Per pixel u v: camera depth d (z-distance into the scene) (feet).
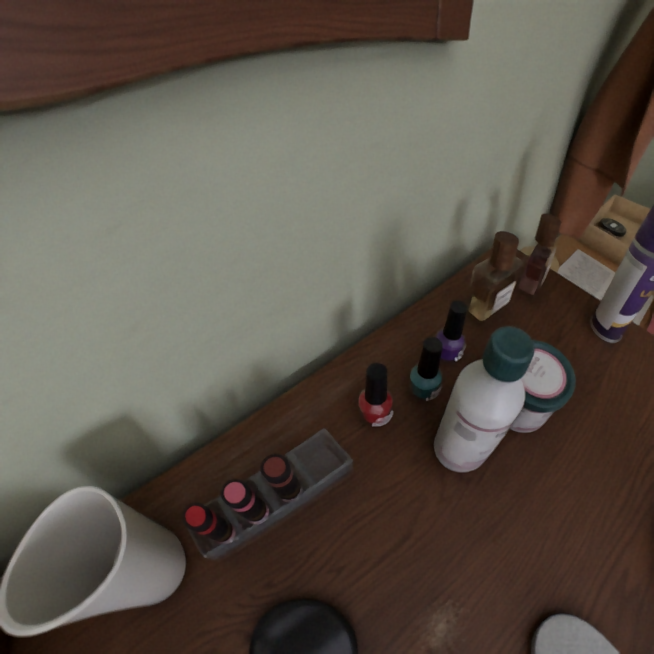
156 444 0.893
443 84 0.829
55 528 0.547
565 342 1.107
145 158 0.503
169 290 0.684
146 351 0.722
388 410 0.927
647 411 0.870
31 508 0.689
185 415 0.913
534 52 1.001
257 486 0.864
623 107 1.362
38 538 0.515
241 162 0.631
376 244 1.049
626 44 1.506
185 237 0.645
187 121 0.512
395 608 0.624
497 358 0.563
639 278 0.874
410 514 0.786
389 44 0.652
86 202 0.473
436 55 0.749
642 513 0.681
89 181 0.458
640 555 0.625
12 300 0.460
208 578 0.686
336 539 0.757
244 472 0.893
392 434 0.947
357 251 1.010
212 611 0.630
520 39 0.912
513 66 0.970
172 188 0.570
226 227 0.695
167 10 0.346
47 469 0.667
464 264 1.542
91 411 0.688
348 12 0.488
